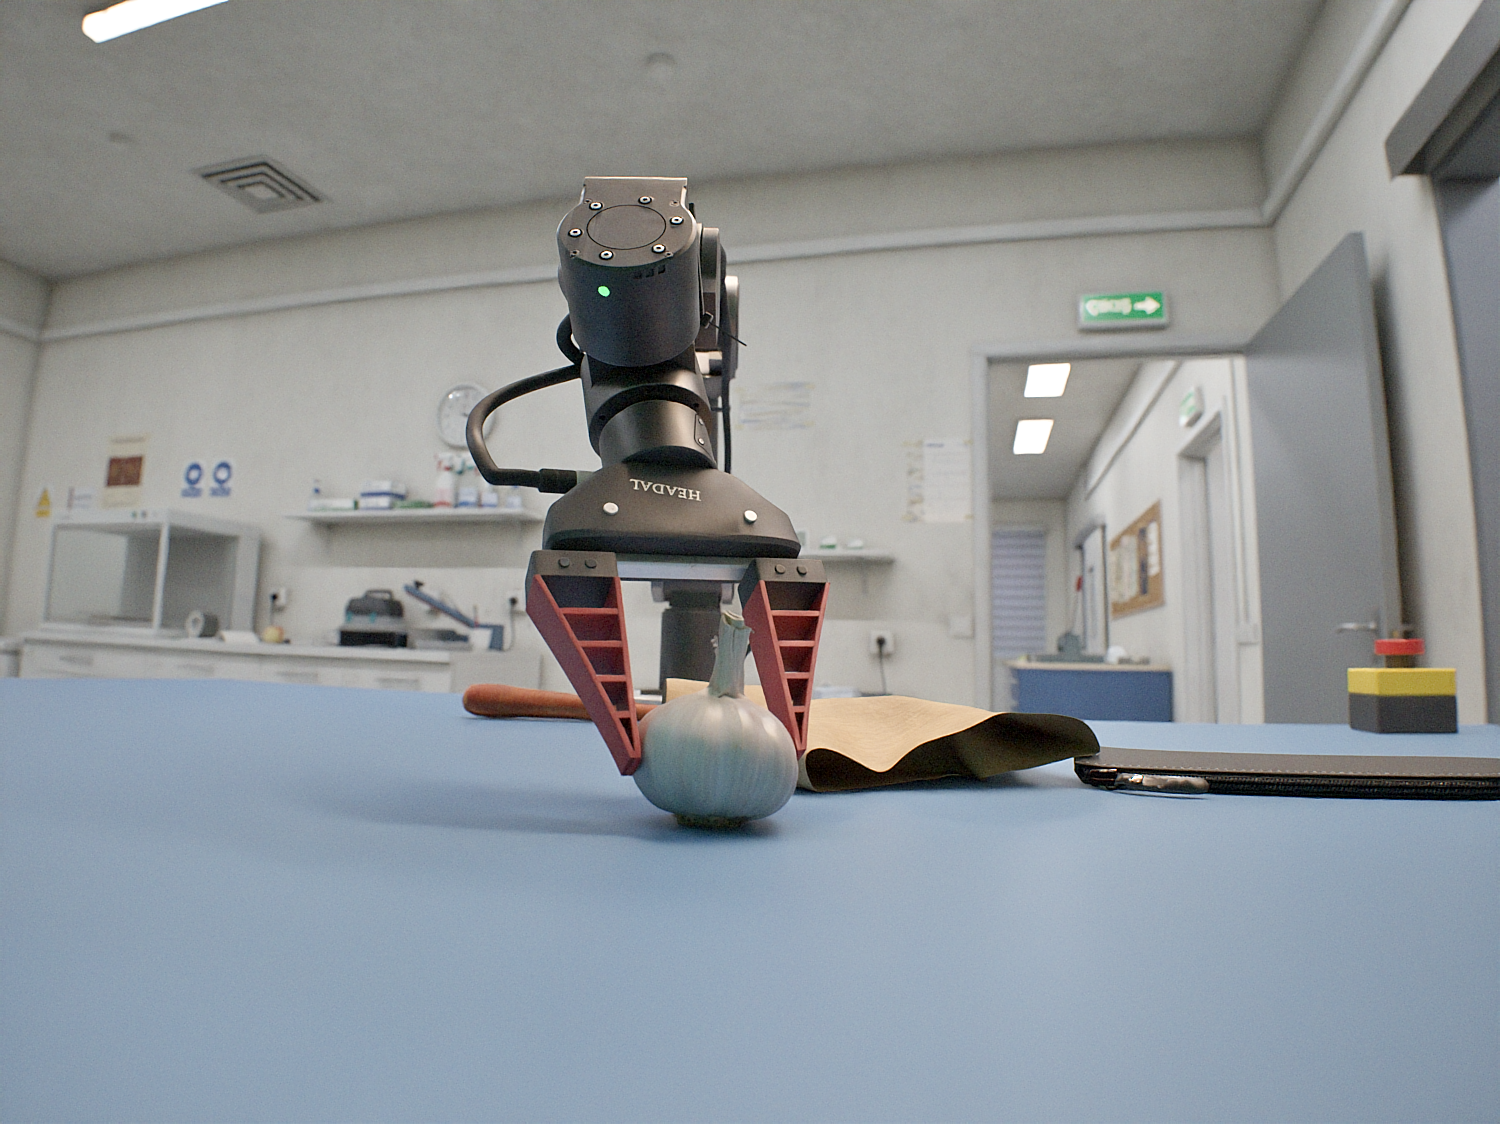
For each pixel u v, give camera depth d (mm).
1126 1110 112
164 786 332
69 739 446
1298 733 724
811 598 382
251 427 4428
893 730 456
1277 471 2954
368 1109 108
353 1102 109
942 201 3676
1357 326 2308
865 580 3523
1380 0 2214
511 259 4171
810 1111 114
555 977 161
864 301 3698
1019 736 485
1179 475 5088
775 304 3798
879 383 3630
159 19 2726
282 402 4399
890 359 3634
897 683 3437
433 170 3894
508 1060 125
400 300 4301
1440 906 199
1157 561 5680
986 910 212
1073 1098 116
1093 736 436
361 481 4203
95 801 291
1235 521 3965
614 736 308
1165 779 391
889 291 3677
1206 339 3315
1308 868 247
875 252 3718
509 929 188
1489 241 1957
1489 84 1731
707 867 250
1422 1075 113
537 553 338
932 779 441
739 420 3760
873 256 3717
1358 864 249
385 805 325
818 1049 133
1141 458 6260
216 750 449
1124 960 174
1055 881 240
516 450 4013
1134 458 6538
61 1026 119
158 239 4537
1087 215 3514
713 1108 114
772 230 3852
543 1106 112
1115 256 3462
